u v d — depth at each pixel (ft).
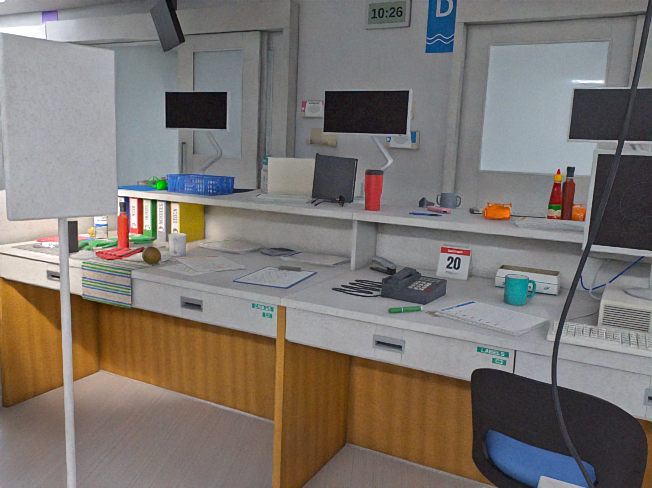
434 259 8.404
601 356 5.047
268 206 8.596
